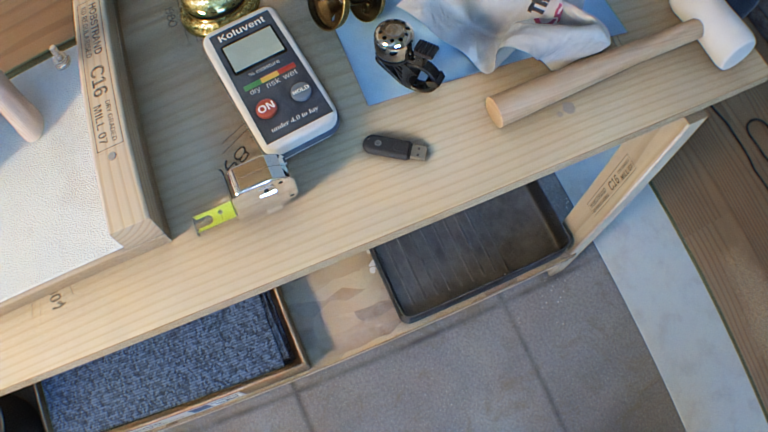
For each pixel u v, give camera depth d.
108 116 0.459
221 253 0.473
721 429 1.138
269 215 0.485
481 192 0.493
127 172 0.439
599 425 1.159
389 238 0.490
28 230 0.458
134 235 0.439
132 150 0.449
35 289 0.441
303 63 0.505
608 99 0.529
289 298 1.100
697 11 0.525
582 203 1.000
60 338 0.444
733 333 1.215
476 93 0.530
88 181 0.475
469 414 1.175
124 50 0.545
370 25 0.559
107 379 0.973
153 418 1.005
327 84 0.533
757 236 1.306
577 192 1.357
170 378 0.978
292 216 0.485
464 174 0.499
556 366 1.210
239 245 0.476
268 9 0.530
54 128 0.496
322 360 1.057
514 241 1.139
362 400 1.187
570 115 0.522
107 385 0.969
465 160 0.504
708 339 1.220
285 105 0.489
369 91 0.529
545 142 0.511
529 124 0.518
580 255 1.303
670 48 0.525
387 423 1.169
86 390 0.964
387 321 1.084
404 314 1.024
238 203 0.447
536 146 0.510
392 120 0.519
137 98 0.531
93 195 0.470
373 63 0.541
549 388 1.193
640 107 0.527
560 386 1.194
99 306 0.455
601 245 1.308
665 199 1.343
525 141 0.511
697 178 1.365
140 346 0.998
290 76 0.500
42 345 0.441
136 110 0.515
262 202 0.464
